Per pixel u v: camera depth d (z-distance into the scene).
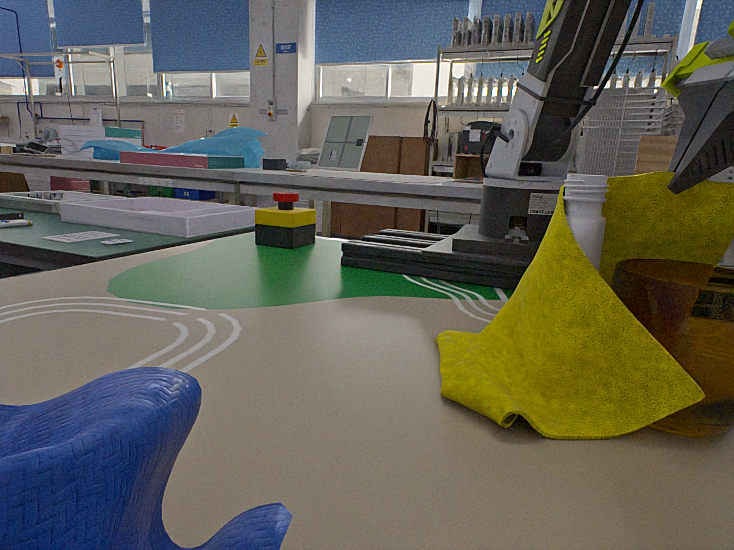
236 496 0.209
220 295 0.489
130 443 0.131
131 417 0.136
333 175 2.930
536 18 4.715
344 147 3.660
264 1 5.532
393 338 0.395
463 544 0.189
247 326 0.407
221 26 6.091
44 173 3.586
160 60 6.552
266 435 0.253
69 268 0.567
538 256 0.302
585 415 0.277
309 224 0.772
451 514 0.204
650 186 0.289
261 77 5.725
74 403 0.166
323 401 0.290
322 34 5.592
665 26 4.339
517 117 0.555
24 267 1.500
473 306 0.491
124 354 0.343
